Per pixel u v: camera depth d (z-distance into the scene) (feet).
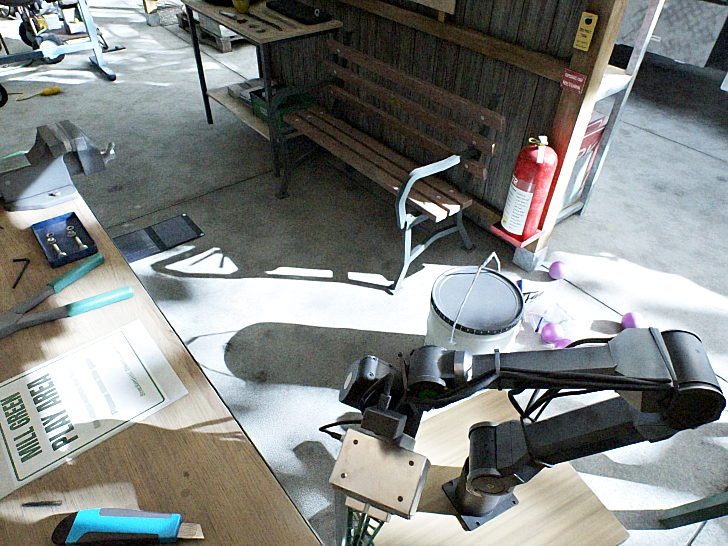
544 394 2.180
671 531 5.226
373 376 2.035
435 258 8.431
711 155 11.402
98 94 13.026
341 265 8.235
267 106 9.241
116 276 3.577
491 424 2.379
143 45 15.903
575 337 7.195
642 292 7.937
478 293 5.937
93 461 2.549
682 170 10.858
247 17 9.251
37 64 14.470
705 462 5.811
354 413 6.175
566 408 6.306
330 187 9.989
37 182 4.161
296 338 7.047
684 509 5.072
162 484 2.471
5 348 3.072
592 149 8.648
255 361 6.729
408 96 9.053
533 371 1.803
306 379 6.533
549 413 6.246
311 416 6.128
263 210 9.340
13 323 3.135
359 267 8.210
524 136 7.486
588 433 2.007
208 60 15.064
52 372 2.936
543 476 2.721
